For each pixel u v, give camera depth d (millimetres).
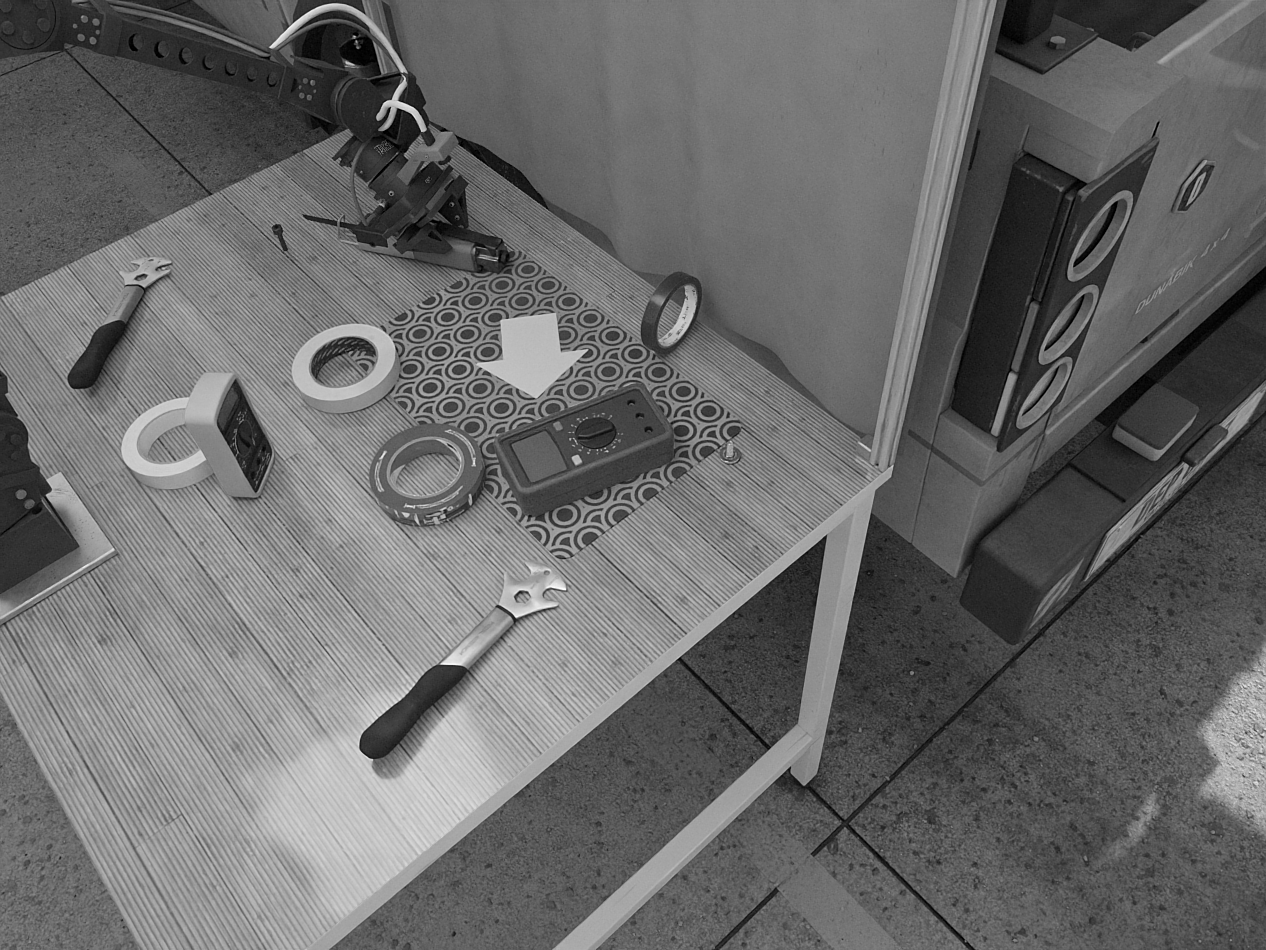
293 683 1013
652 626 1037
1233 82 1040
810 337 1163
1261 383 1476
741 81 1019
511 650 1026
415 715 961
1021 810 1786
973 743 1863
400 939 1697
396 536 1116
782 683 1949
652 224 1295
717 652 1994
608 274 1360
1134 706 1894
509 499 1138
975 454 1199
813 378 1200
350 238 1425
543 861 1765
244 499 1155
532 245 1401
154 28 987
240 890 894
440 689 978
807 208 1050
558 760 1874
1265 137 1200
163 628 1057
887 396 1062
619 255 1372
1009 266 1018
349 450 1193
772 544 1091
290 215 1461
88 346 1272
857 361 1109
